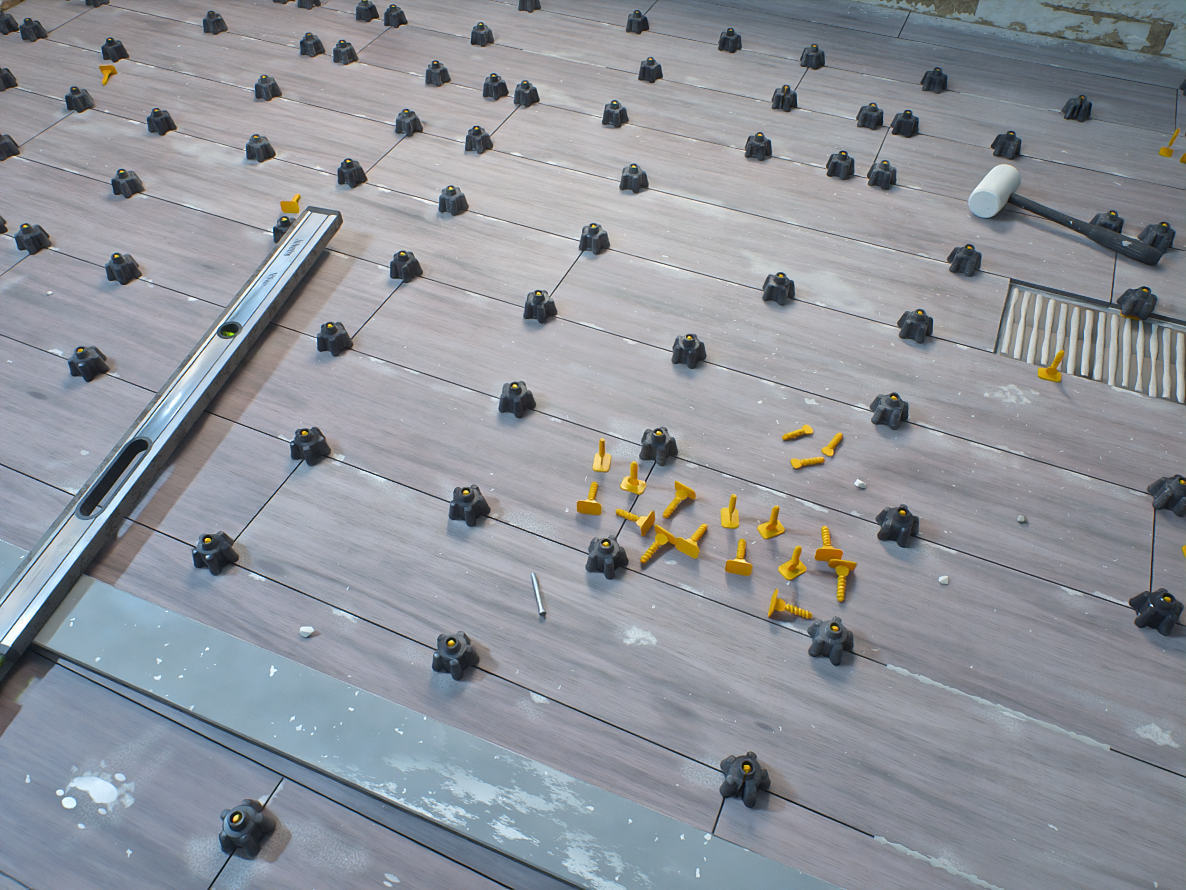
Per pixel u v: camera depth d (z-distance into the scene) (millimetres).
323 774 982
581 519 1211
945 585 1140
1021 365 1395
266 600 1133
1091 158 1768
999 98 1919
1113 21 2027
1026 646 1084
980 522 1203
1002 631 1097
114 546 1188
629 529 1200
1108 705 1035
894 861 927
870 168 1715
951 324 1457
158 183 1734
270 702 1025
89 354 1382
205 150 1808
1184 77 1972
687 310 1484
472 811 945
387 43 2101
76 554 1126
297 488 1248
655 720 1027
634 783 981
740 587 1140
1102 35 2056
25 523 1213
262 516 1218
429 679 1062
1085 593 1133
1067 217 1590
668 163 1766
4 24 2131
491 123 1868
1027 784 977
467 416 1334
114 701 1047
